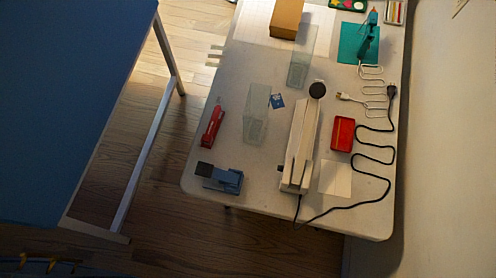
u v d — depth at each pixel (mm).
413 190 1039
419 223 960
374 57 1221
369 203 1003
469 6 986
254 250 1646
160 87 2020
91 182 1773
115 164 1815
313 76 1187
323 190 1015
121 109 1953
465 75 900
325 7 1318
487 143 750
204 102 1984
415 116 1146
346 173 1039
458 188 812
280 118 1115
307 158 1011
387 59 1221
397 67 1207
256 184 1020
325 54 1226
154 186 1769
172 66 1714
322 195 1010
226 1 2311
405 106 1258
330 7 1312
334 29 1274
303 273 1609
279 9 1231
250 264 1620
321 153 1066
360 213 990
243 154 1059
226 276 1597
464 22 984
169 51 1623
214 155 1056
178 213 1713
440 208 869
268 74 1187
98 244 1648
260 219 1707
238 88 1161
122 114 1940
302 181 933
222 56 1215
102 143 1864
